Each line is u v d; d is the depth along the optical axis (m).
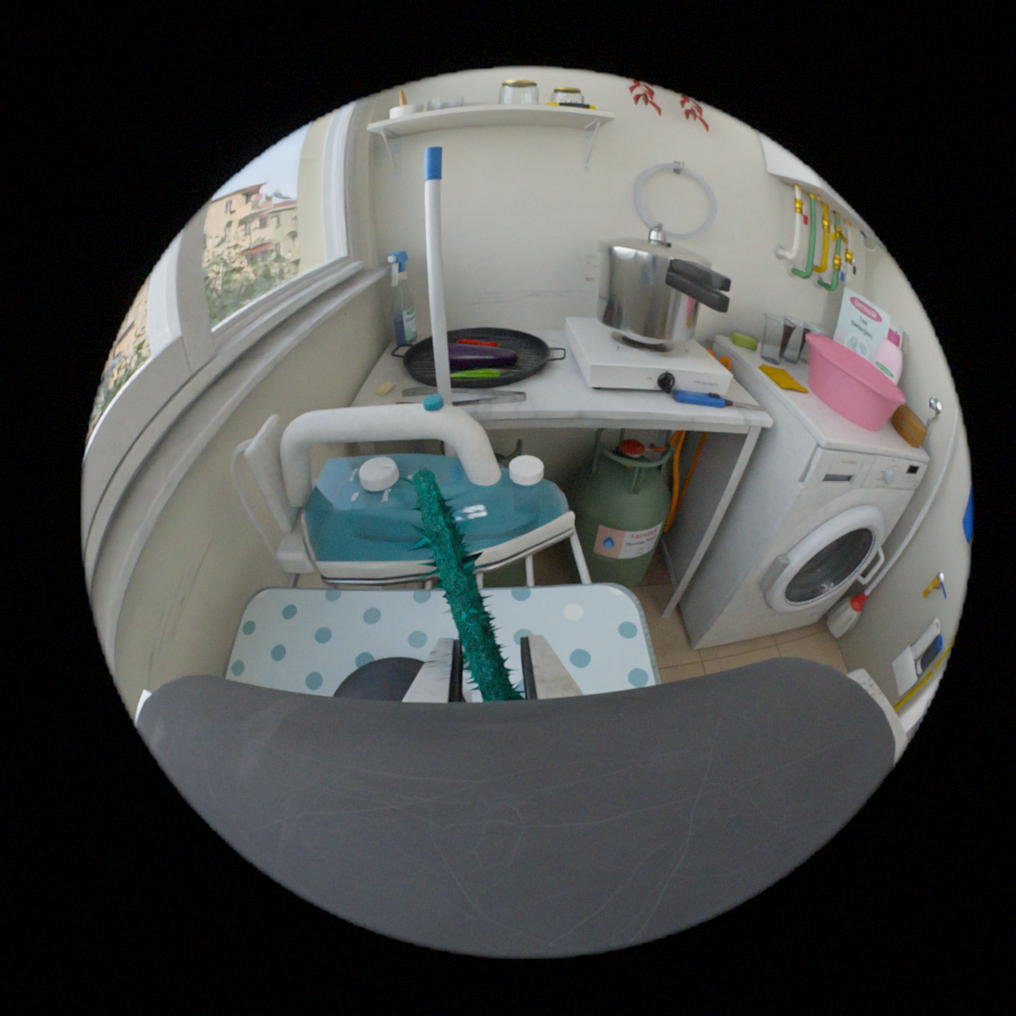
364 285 0.622
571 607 0.302
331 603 0.295
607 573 1.170
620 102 0.473
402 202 0.696
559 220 0.769
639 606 0.304
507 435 1.231
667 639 1.209
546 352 0.828
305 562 0.304
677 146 0.576
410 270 0.836
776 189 0.605
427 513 0.094
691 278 0.557
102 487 0.137
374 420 0.263
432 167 0.361
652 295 0.624
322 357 0.582
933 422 0.601
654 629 1.238
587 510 1.062
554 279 0.886
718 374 0.691
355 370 0.748
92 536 0.116
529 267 0.860
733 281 0.869
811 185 0.411
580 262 0.854
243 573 0.372
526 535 0.338
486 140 0.590
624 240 0.608
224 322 0.334
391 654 0.267
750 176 0.598
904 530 0.809
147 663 0.177
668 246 0.585
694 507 1.169
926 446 0.663
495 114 0.452
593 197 0.721
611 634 0.284
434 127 0.515
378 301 0.854
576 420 0.707
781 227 0.708
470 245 0.806
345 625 0.282
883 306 0.698
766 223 0.711
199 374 0.269
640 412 0.679
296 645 0.264
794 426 0.663
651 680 0.256
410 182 0.657
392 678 0.246
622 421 0.713
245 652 0.252
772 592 0.878
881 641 0.870
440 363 0.575
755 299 0.902
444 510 0.097
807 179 0.394
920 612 0.678
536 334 0.954
